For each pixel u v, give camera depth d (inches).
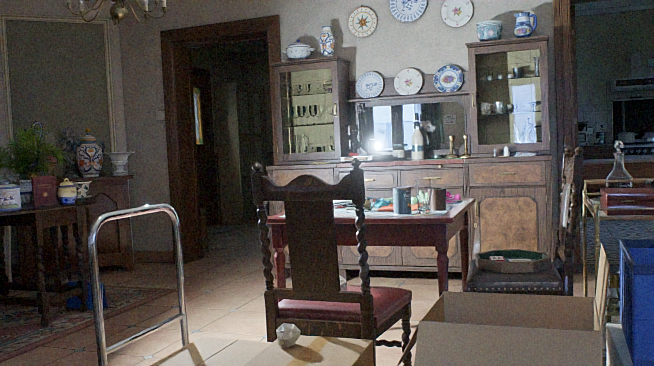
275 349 67.46
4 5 204.56
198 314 149.18
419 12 184.20
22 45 207.85
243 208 346.83
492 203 162.29
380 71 190.74
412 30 186.25
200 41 215.49
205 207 334.50
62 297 145.99
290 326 68.61
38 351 124.39
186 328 78.27
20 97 208.19
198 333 133.09
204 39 212.16
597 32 307.18
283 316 82.50
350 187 74.26
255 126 363.87
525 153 162.84
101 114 221.63
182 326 78.12
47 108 212.58
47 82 212.26
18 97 207.88
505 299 63.93
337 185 74.85
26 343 128.10
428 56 185.19
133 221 227.91
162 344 126.21
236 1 206.10
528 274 93.78
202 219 243.90
